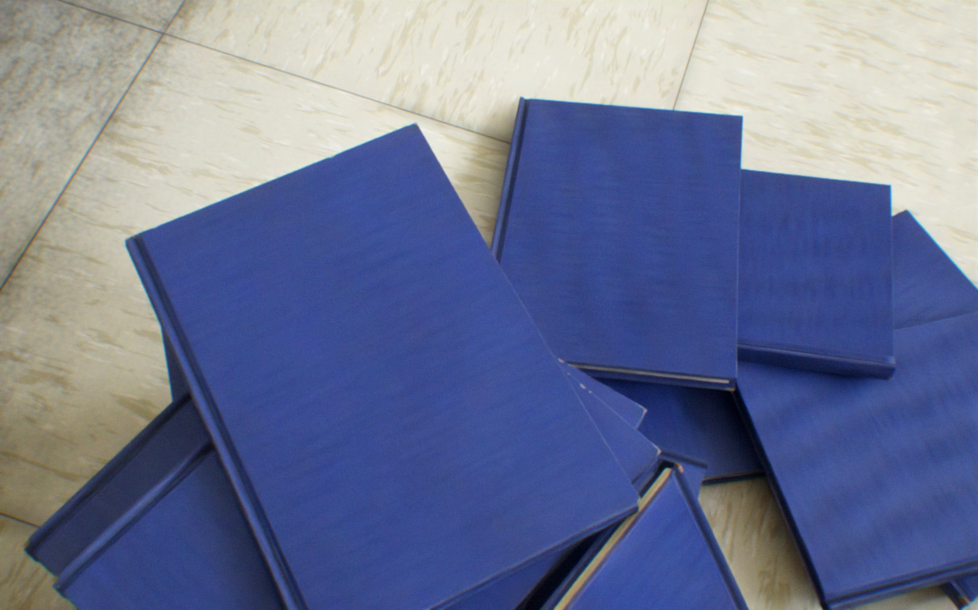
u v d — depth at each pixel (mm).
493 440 481
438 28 804
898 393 659
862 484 630
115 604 461
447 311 507
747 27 830
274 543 462
